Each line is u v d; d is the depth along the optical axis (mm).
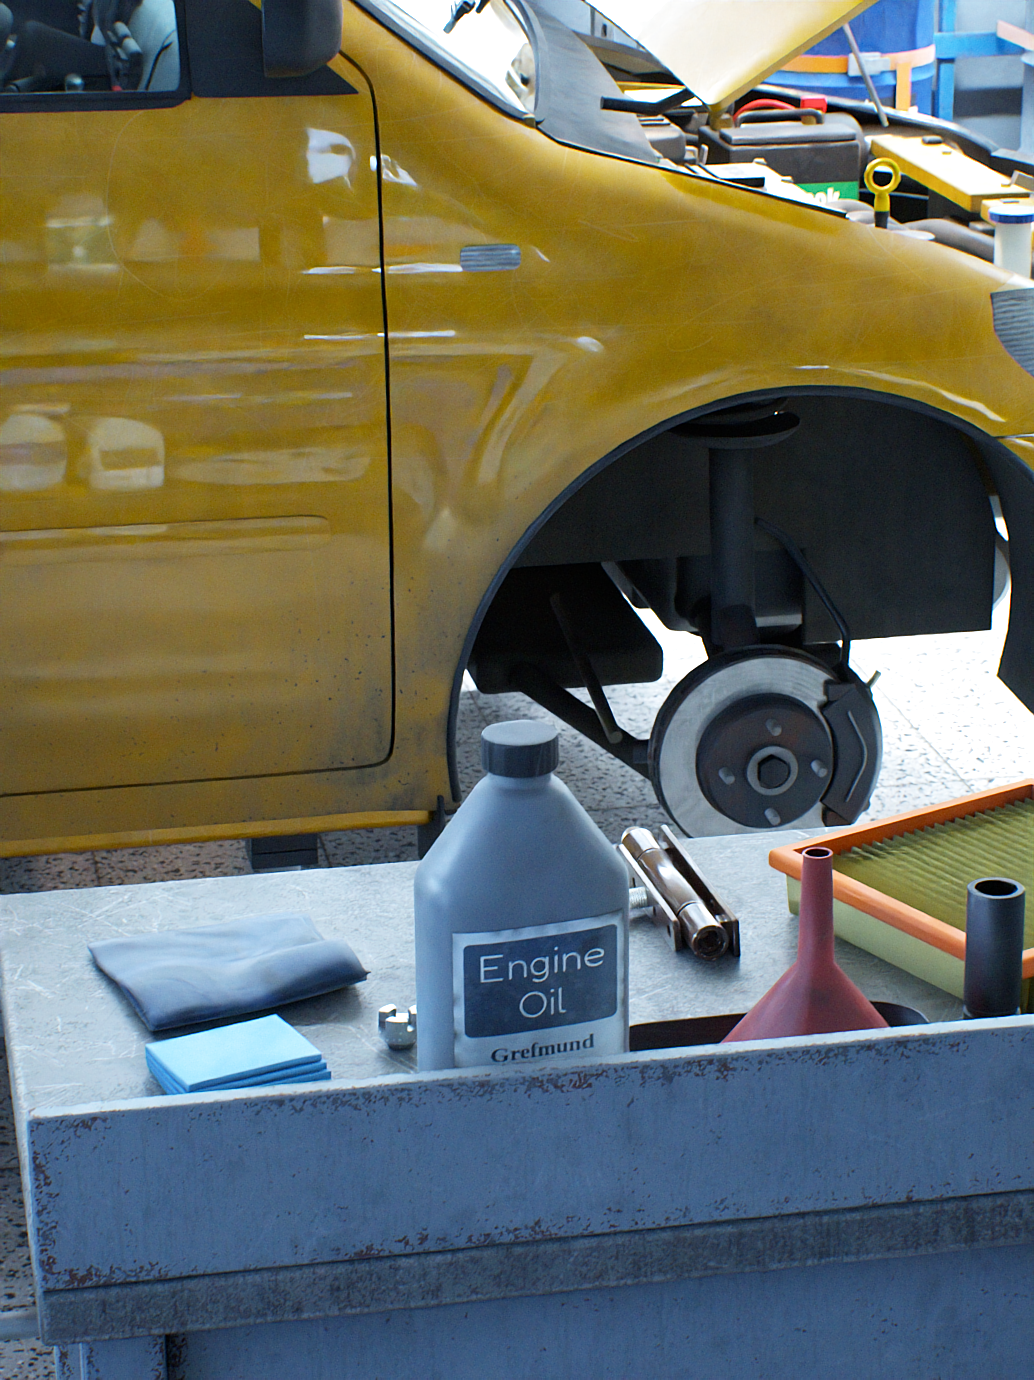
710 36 3394
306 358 3214
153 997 1853
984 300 3354
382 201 3202
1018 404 3362
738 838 2106
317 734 3365
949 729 4834
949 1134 1635
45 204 3141
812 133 4325
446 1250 1605
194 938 1947
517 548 3298
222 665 3314
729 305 3281
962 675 5062
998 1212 1655
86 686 3292
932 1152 1636
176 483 3228
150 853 4412
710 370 3279
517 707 4945
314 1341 1644
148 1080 1785
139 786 3359
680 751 3521
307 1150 1571
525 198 3233
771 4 3373
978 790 4599
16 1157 3586
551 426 3273
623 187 3271
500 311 3242
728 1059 1599
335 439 3245
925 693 4985
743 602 3601
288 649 3320
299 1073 1768
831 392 3305
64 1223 1559
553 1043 1645
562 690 3759
